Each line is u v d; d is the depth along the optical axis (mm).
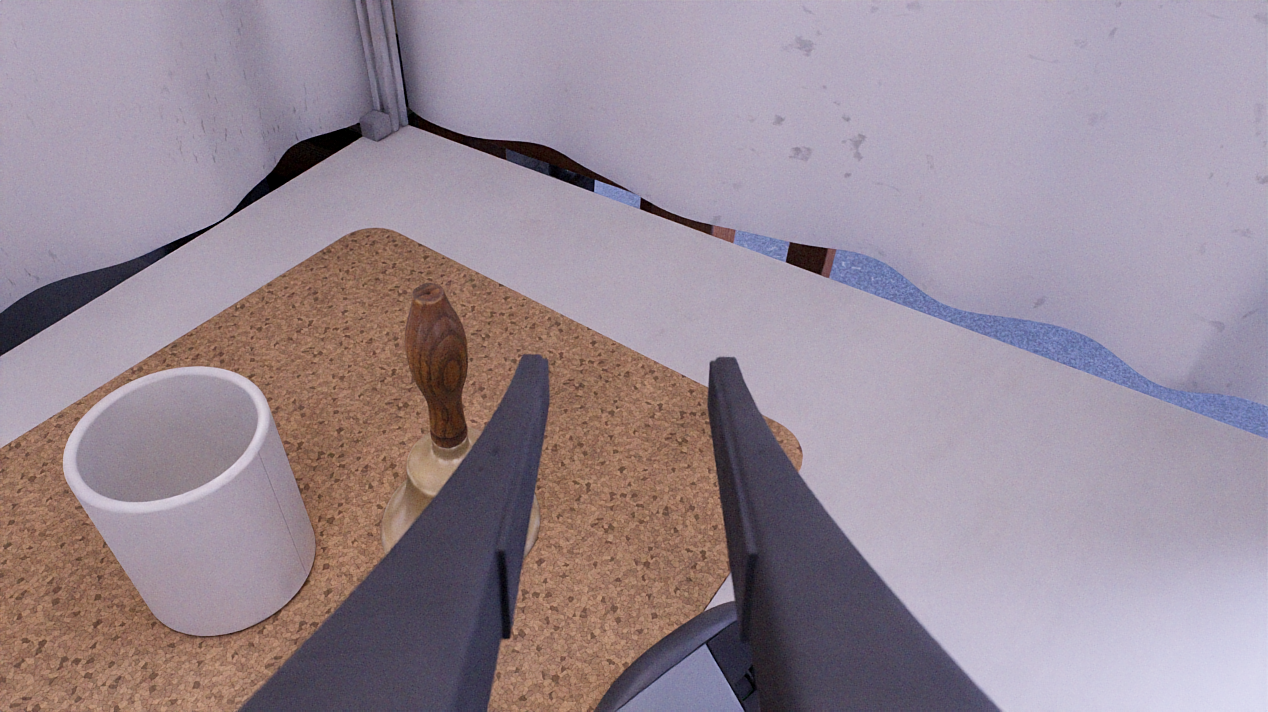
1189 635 429
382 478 473
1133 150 503
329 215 653
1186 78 468
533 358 153
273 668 393
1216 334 521
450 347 353
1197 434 528
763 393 537
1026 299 588
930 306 1866
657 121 634
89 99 533
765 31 556
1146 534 472
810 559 100
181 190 607
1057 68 482
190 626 393
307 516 427
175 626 396
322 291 584
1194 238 504
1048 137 509
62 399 509
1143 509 484
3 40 487
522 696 389
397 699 80
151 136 573
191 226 627
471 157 721
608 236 649
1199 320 521
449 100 731
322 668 84
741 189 638
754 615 103
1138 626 431
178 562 357
